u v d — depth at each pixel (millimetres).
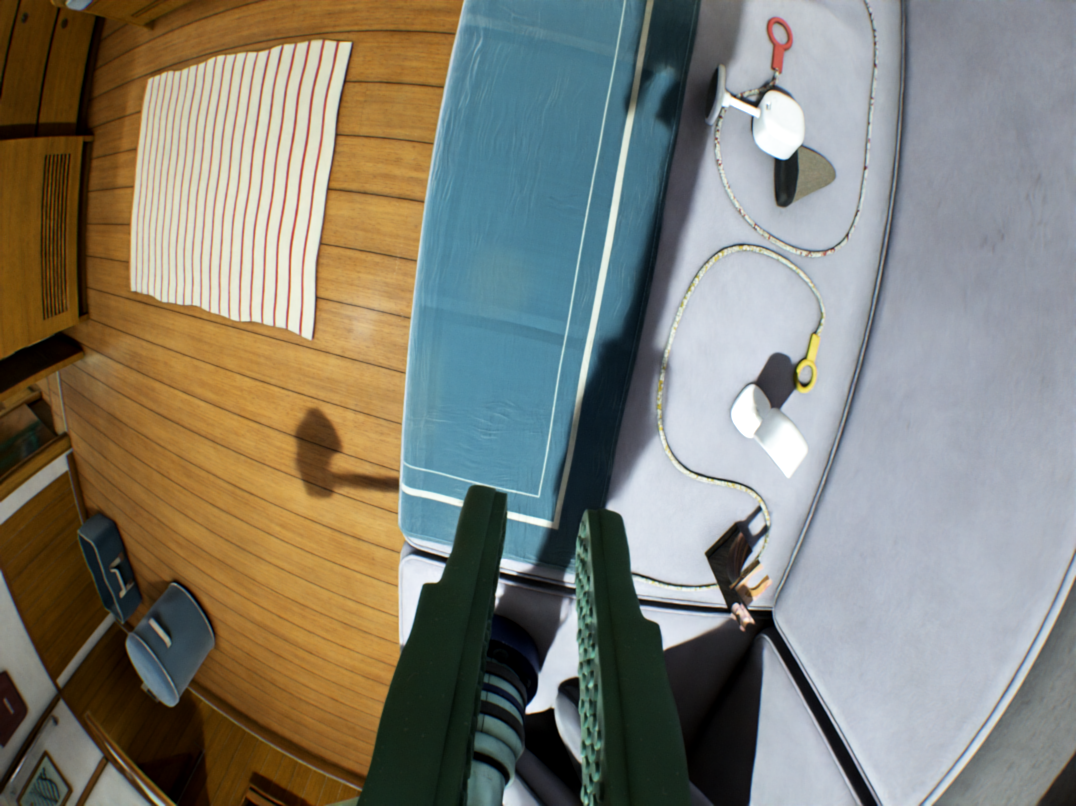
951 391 306
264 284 895
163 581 1254
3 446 664
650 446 515
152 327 920
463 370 487
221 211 831
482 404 499
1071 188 113
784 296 459
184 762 1043
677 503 538
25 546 649
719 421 505
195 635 1161
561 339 477
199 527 1137
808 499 541
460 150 416
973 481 263
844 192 415
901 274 391
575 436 510
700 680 646
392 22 731
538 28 376
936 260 329
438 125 414
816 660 454
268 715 1465
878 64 356
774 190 422
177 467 1067
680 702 663
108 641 1218
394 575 1145
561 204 435
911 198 364
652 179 424
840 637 421
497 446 514
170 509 1125
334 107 776
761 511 544
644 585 577
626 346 478
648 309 467
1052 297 160
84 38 441
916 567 325
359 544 1117
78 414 1018
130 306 894
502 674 523
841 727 374
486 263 453
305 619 1225
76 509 1099
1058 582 130
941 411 320
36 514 762
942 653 257
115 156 729
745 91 387
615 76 392
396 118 802
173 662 992
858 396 466
